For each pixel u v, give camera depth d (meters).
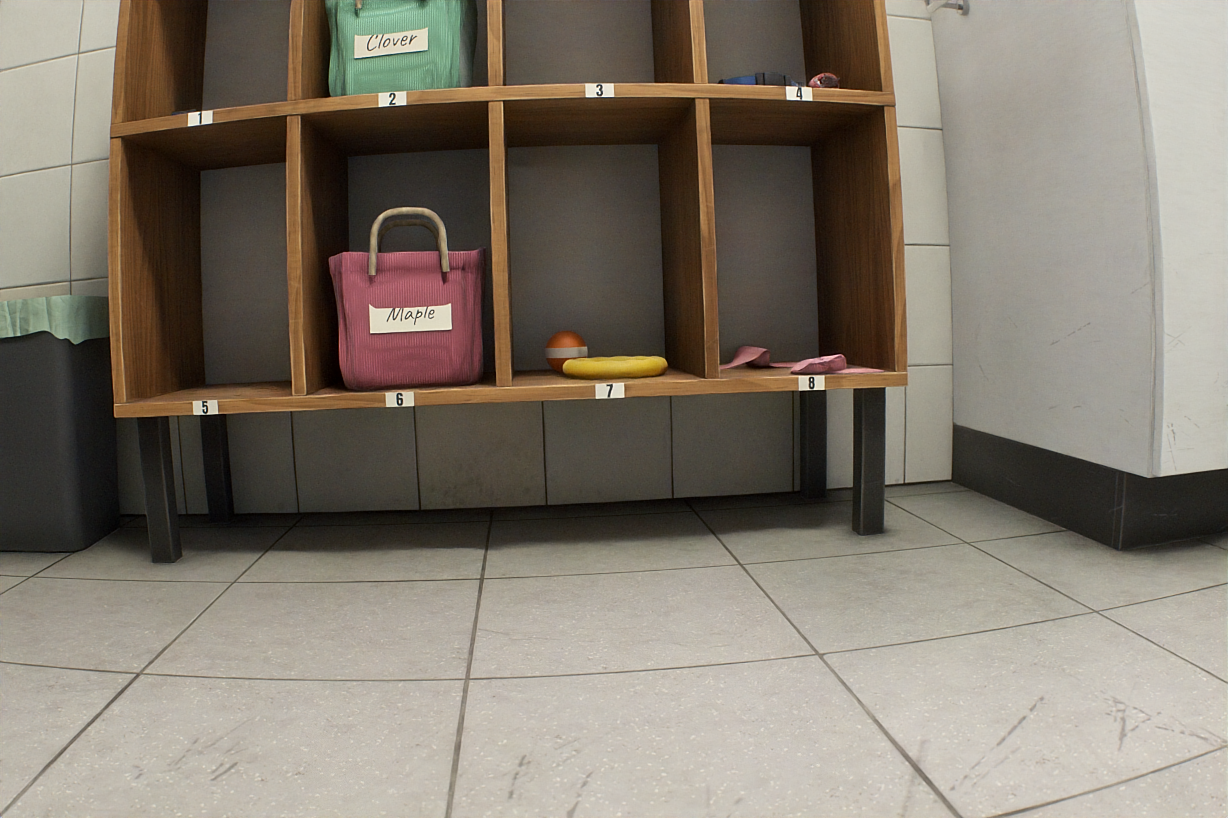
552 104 1.087
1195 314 0.881
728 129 1.269
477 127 1.204
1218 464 0.901
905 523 1.214
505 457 1.422
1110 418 0.995
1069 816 0.444
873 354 1.193
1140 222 0.903
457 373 1.116
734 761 0.578
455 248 1.377
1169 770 0.466
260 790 0.534
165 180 1.184
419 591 0.997
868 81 1.127
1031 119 1.127
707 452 1.444
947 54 1.361
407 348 1.102
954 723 0.597
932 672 0.696
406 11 1.095
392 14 1.096
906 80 1.413
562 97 1.056
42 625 0.825
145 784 0.524
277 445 1.394
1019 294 1.216
